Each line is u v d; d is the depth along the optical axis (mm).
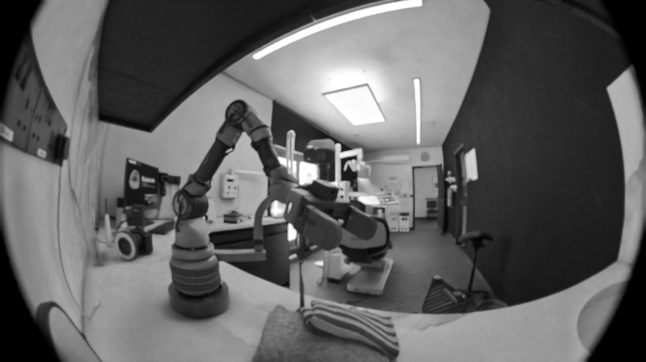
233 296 431
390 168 6220
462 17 1019
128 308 196
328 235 214
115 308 165
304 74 2241
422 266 2596
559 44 225
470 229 2441
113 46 187
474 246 1411
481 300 1222
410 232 5298
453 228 3781
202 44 305
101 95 330
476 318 245
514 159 1110
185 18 220
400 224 5487
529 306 174
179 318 259
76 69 94
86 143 313
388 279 2310
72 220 172
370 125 4072
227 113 383
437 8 1023
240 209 2252
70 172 173
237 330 284
